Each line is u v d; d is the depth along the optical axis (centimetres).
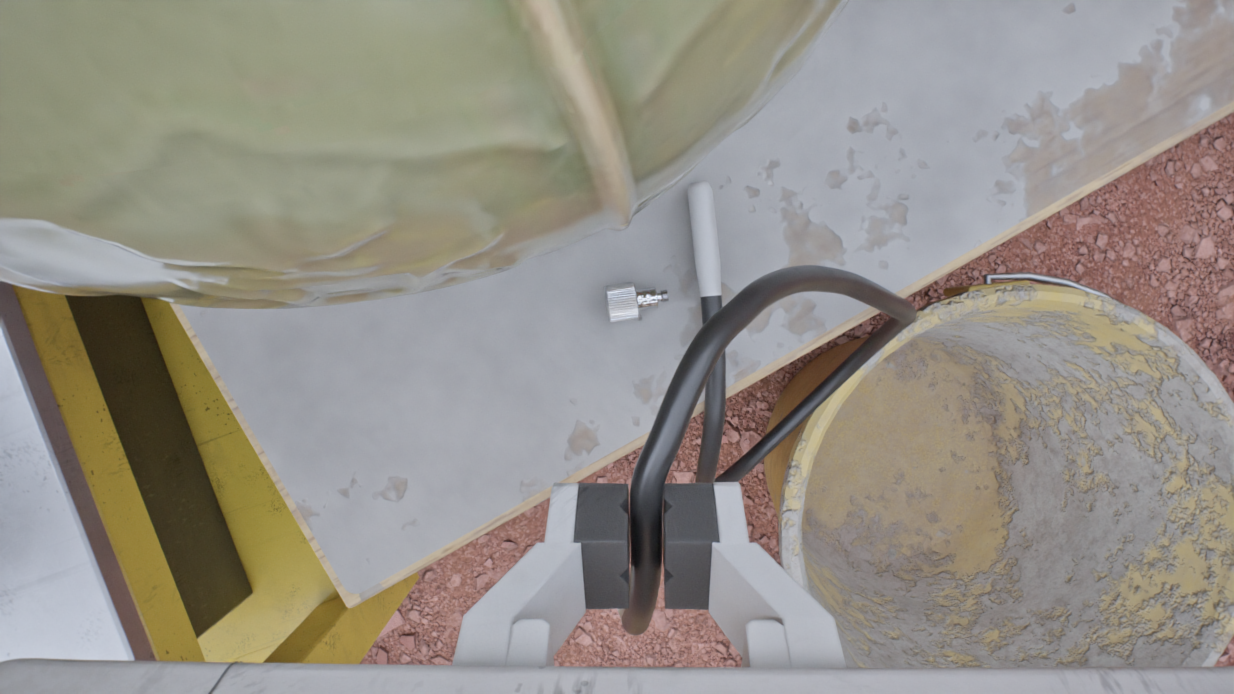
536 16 7.3
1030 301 48.8
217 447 60.3
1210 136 75.2
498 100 7.9
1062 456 66.1
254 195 8.2
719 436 23.3
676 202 23.1
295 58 7.2
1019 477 71.7
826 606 59.4
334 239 9.0
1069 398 62.5
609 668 10.7
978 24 23.0
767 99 11.7
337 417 23.3
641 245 23.2
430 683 10.5
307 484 23.4
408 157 8.1
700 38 8.5
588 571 14.1
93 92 7.2
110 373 52.9
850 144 23.1
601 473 76.0
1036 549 66.7
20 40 6.9
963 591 68.8
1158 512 56.3
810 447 48.9
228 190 8.1
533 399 23.3
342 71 7.3
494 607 12.4
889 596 69.9
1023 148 23.2
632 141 9.3
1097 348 54.3
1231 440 49.4
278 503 60.5
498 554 76.1
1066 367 59.9
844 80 23.0
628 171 9.8
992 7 23.0
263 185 8.1
